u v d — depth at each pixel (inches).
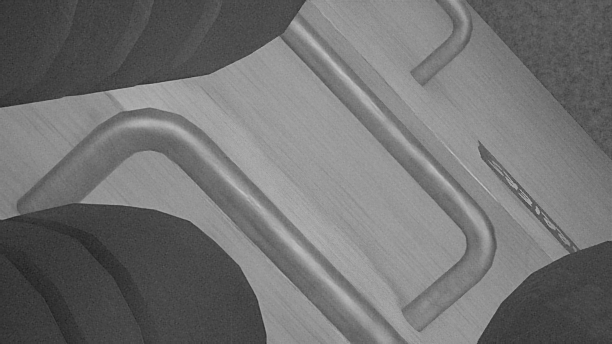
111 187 14.57
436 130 26.90
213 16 4.91
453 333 19.76
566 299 5.61
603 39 43.88
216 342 5.42
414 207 22.39
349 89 17.94
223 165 12.60
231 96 19.27
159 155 16.06
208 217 15.95
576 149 37.27
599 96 44.31
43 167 13.72
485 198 26.29
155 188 15.38
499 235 25.27
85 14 4.50
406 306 18.74
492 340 5.79
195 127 12.61
